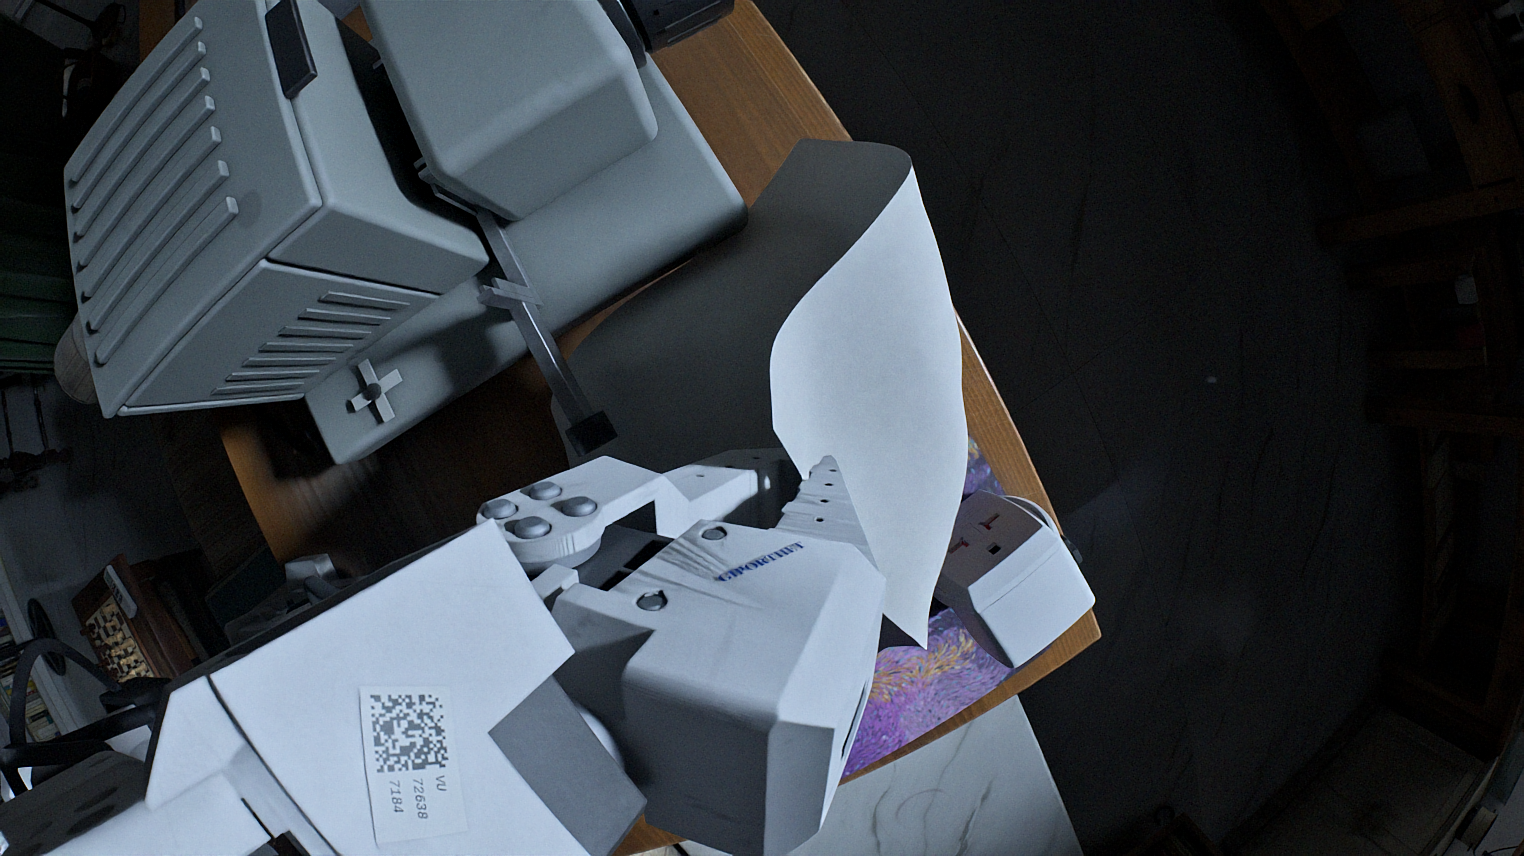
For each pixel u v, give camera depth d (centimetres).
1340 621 107.6
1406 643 100.5
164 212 13.1
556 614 7.3
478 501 29.6
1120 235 119.6
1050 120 121.4
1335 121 93.0
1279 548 112.6
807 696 5.6
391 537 30.0
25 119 113.9
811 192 24.1
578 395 21.8
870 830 48.5
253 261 12.9
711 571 8.0
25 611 153.2
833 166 23.5
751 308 21.3
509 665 5.3
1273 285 114.8
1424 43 47.1
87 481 144.6
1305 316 113.3
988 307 122.3
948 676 27.1
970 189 123.0
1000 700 27.1
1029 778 47.2
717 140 28.9
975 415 27.7
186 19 13.3
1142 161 119.2
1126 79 119.6
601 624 7.0
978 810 47.6
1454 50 38.7
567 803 5.1
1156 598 116.6
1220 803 109.6
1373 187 91.3
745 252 24.3
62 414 146.7
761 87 28.8
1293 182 114.0
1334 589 108.8
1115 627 117.5
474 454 29.6
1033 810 46.9
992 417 27.6
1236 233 116.3
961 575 21.3
